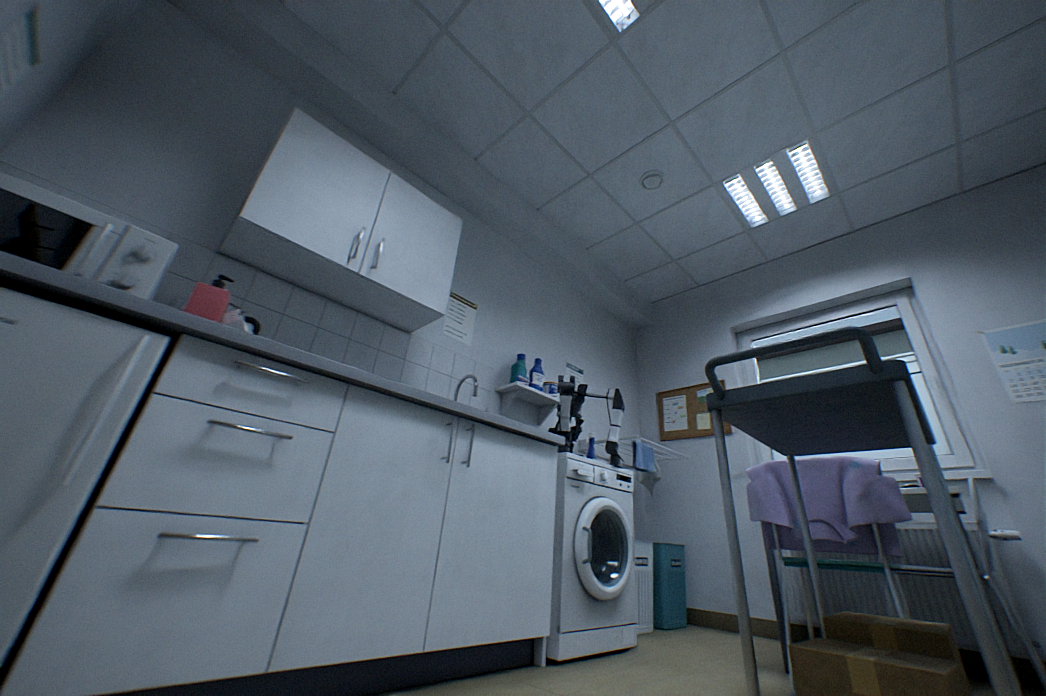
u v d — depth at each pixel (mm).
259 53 2000
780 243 3313
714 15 1950
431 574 1399
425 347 2310
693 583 3010
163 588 939
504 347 2778
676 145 2580
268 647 1044
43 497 840
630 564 2101
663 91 2285
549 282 3357
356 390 1382
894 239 2941
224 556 1030
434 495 1485
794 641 2511
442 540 1461
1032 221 2477
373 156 2415
